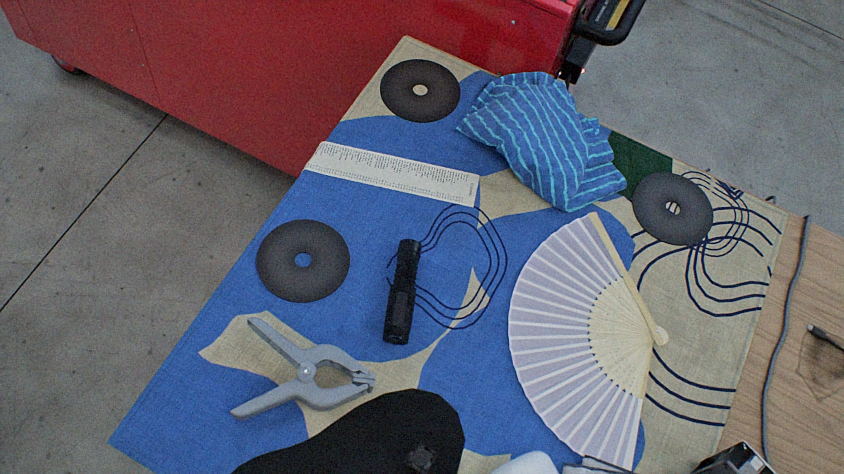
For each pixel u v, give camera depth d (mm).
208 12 1539
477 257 1036
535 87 1136
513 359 964
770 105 2414
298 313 975
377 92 1161
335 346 927
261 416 906
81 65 2033
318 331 965
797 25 2616
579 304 1002
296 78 1578
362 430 908
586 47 1359
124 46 1828
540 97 1121
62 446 1717
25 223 1993
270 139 1843
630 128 2315
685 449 926
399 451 899
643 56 2469
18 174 2065
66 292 1907
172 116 2202
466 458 901
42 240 1973
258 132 1845
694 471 892
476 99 1170
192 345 942
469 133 1118
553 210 1082
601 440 918
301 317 973
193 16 1577
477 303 1002
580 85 2383
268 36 1506
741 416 953
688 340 999
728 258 1067
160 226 2023
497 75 1277
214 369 929
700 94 2409
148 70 1864
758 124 2369
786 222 1106
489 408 934
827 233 1104
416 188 1081
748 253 1074
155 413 896
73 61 2038
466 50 1266
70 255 1959
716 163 2278
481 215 1069
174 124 2188
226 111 1839
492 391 945
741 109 2394
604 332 984
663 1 2609
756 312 1028
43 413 1751
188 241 2008
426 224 1055
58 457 1704
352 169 1088
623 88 2393
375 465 888
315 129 1704
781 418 955
